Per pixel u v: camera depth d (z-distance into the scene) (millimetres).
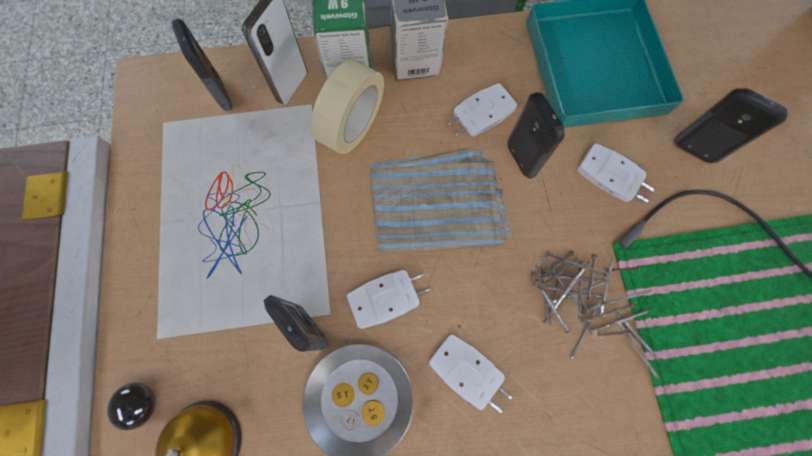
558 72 644
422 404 509
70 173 576
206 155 605
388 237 554
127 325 536
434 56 597
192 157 604
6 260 541
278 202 584
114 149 609
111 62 1693
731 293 544
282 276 554
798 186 592
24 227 554
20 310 522
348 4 539
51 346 510
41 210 559
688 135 576
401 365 501
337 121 514
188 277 554
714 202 585
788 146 611
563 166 601
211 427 464
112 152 608
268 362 523
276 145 610
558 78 641
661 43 621
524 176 597
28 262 540
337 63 590
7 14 1764
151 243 568
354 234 572
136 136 615
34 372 501
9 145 1585
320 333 504
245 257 562
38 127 1607
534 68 649
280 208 582
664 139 614
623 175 578
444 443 497
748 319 534
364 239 570
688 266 554
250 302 544
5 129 1604
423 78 644
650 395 512
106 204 585
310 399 496
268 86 640
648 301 541
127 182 594
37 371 501
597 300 546
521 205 584
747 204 584
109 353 526
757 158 605
